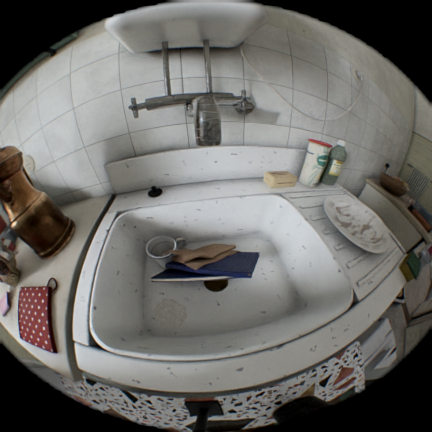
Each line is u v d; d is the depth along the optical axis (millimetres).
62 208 370
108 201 378
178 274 290
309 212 308
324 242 229
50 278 155
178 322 259
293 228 322
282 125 321
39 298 107
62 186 337
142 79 174
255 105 272
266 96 248
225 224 414
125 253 306
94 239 255
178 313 279
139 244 389
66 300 135
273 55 127
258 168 409
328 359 82
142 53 102
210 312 282
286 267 353
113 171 338
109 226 288
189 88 221
